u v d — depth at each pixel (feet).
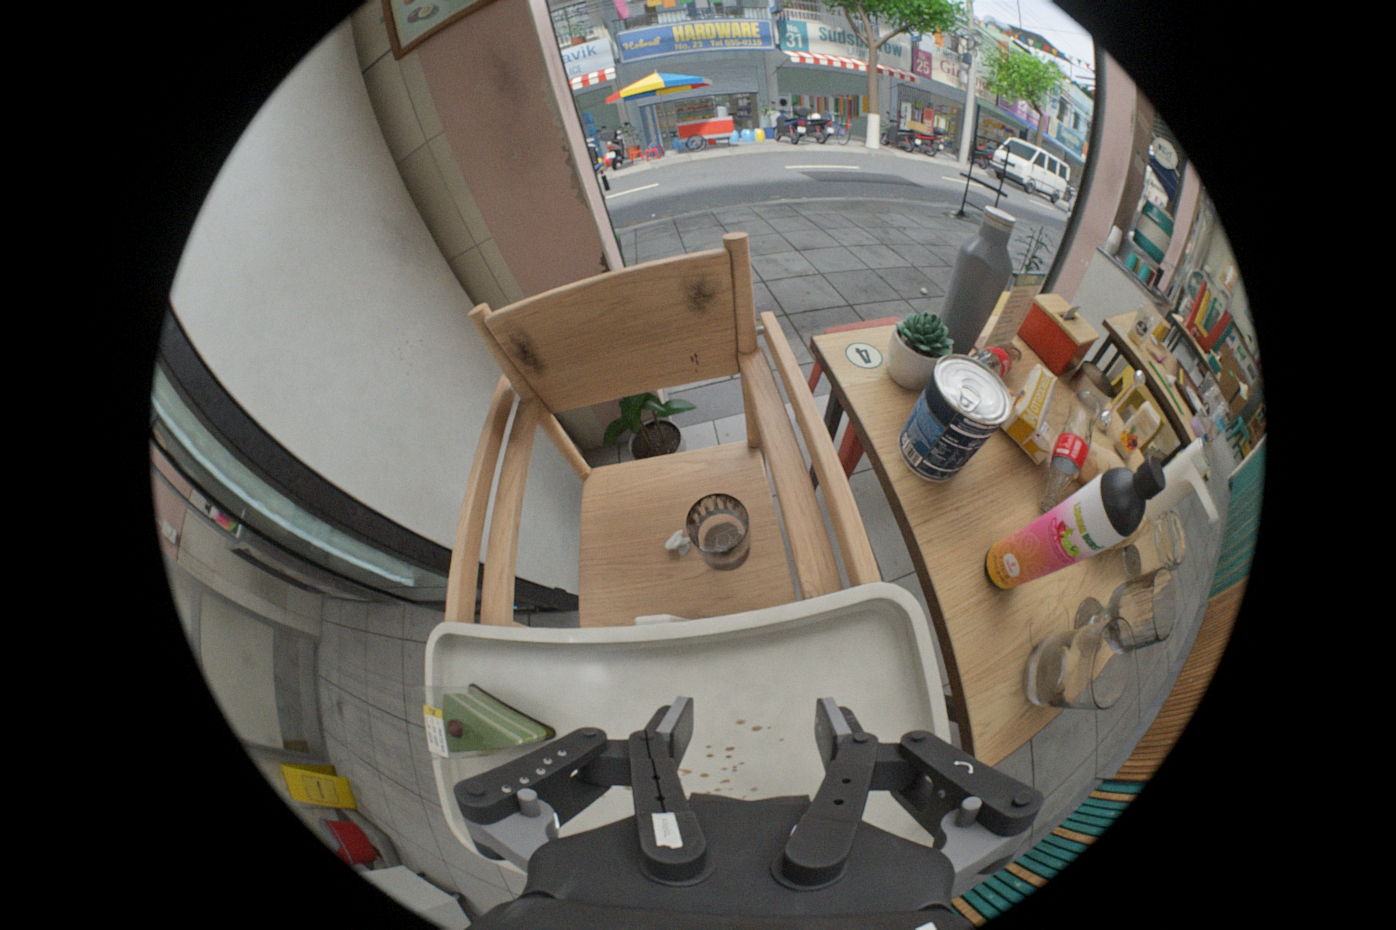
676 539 1.563
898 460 1.083
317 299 0.689
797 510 0.949
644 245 8.159
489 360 2.316
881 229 7.489
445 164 1.245
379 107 0.582
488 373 2.282
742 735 0.577
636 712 0.633
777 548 1.544
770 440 1.101
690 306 1.166
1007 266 0.799
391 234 1.139
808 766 0.503
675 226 8.798
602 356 1.298
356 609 3.071
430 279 1.582
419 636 2.895
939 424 0.837
